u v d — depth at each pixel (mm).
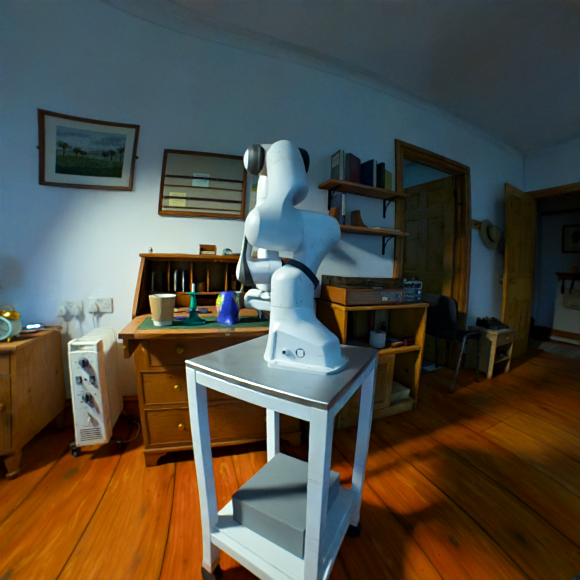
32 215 1226
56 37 1221
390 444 1442
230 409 1278
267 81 1693
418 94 2153
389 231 1916
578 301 3312
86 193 1325
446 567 743
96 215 1358
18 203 1200
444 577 719
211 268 1621
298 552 595
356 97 1976
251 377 579
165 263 1511
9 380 962
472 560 764
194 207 1568
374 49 1667
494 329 2370
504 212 2839
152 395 1126
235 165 1651
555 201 3668
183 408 1186
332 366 647
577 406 1712
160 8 1359
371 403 803
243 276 961
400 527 877
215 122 1588
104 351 1207
